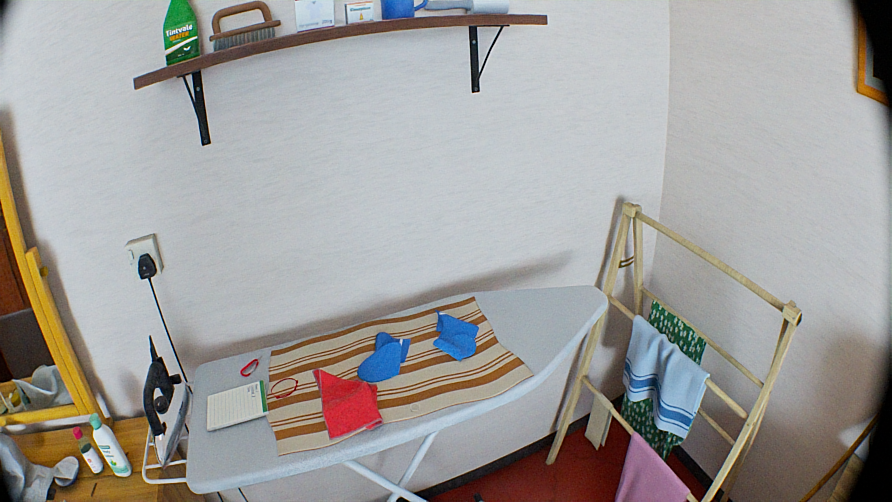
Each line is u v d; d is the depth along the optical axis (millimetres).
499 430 1610
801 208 910
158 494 801
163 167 877
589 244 1449
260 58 888
